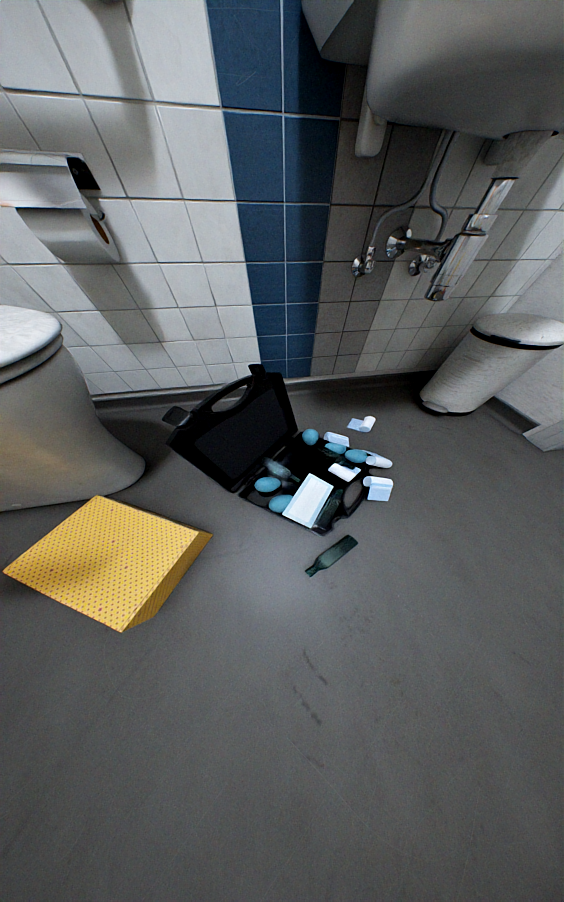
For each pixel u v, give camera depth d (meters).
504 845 0.270
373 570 0.475
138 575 0.387
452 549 0.508
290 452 0.702
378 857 0.264
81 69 0.278
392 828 0.276
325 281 0.554
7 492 0.448
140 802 0.286
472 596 0.446
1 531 0.520
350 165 0.388
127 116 0.311
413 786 0.297
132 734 0.322
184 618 0.415
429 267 0.522
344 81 0.317
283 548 0.504
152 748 0.314
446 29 0.170
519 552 0.506
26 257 0.422
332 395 0.928
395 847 0.268
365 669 0.372
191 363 0.706
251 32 0.276
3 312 0.295
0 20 0.247
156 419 0.805
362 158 0.384
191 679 0.361
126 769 0.302
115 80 0.288
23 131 0.308
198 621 0.412
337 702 0.346
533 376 0.711
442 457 0.700
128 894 0.247
